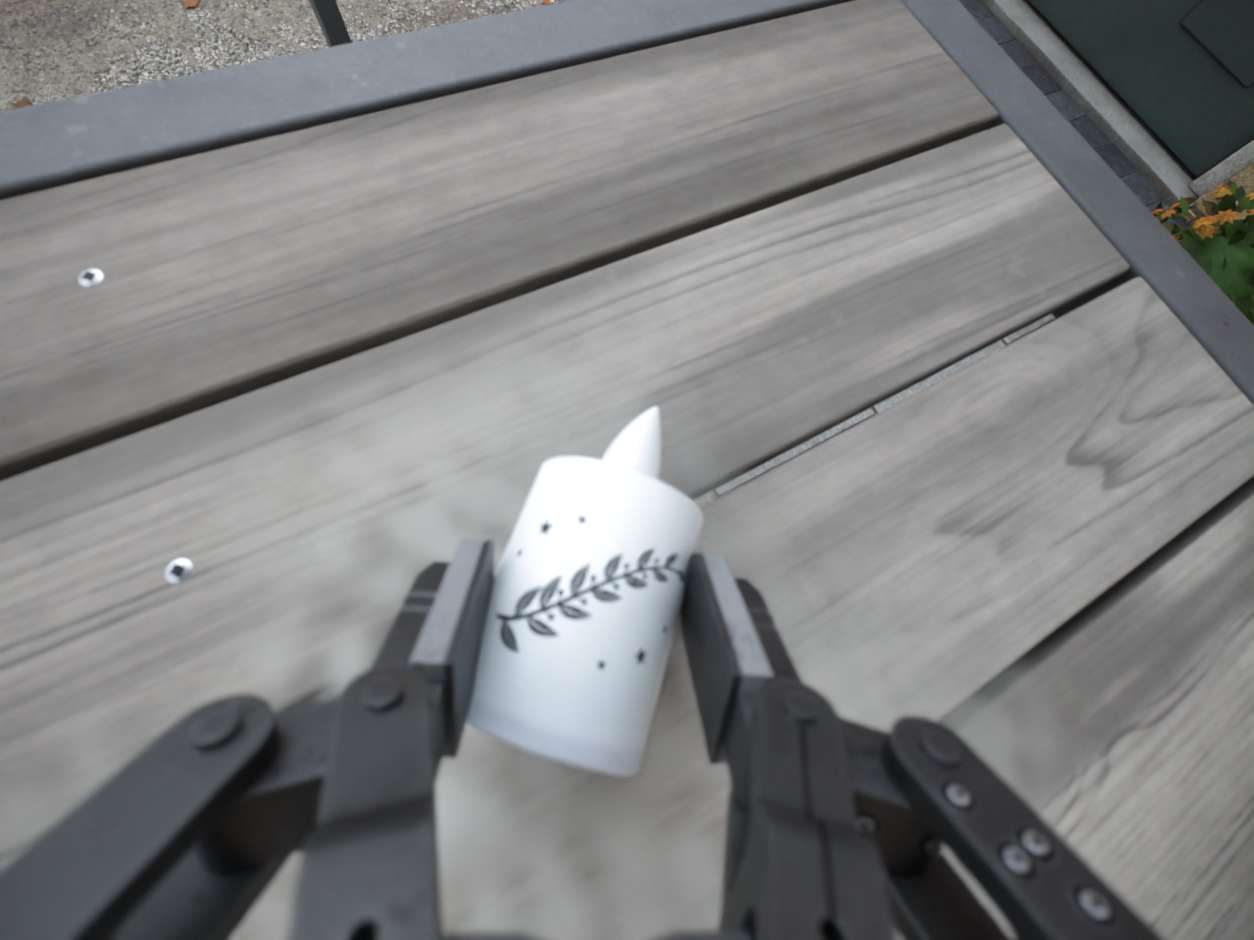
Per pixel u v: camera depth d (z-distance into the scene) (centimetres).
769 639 9.8
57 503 13.6
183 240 16.4
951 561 16.8
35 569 13.1
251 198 17.2
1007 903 5.9
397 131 18.9
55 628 12.8
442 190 18.4
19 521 13.4
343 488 14.8
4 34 104.1
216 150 17.6
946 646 15.8
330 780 6.1
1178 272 22.6
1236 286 86.9
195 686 12.8
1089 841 14.7
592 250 18.5
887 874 7.6
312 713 7.4
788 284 19.4
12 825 11.5
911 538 16.8
